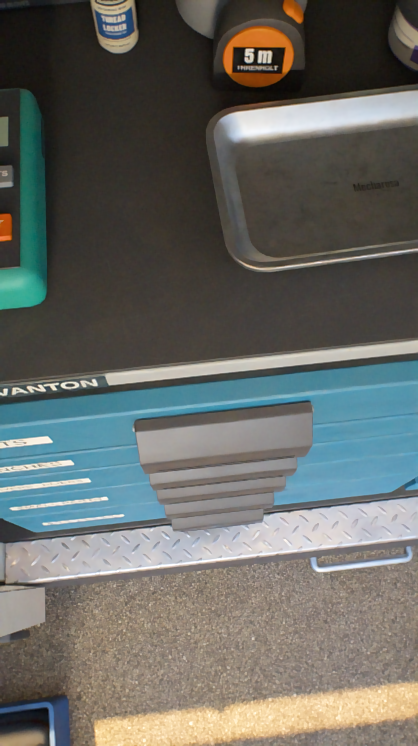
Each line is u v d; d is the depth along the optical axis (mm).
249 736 1385
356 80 488
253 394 424
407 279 422
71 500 703
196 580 1509
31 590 943
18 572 932
